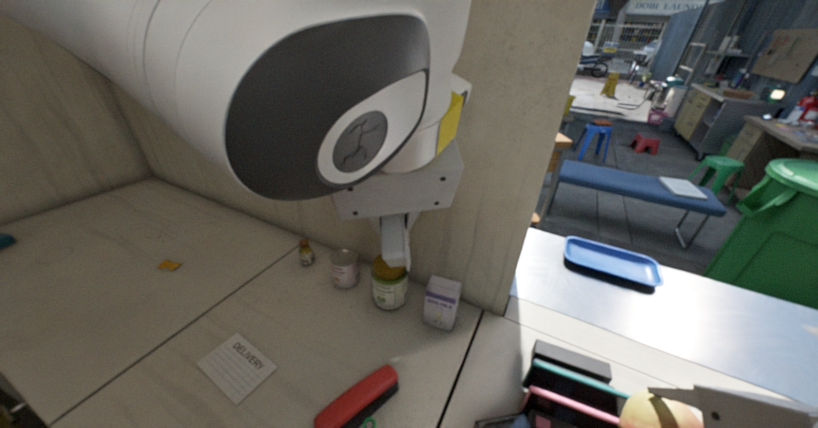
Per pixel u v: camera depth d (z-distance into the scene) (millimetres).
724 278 1894
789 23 3927
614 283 761
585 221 2689
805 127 2848
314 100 104
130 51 111
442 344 590
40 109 844
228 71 95
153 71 108
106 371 514
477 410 492
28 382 493
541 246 876
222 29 96
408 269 413
